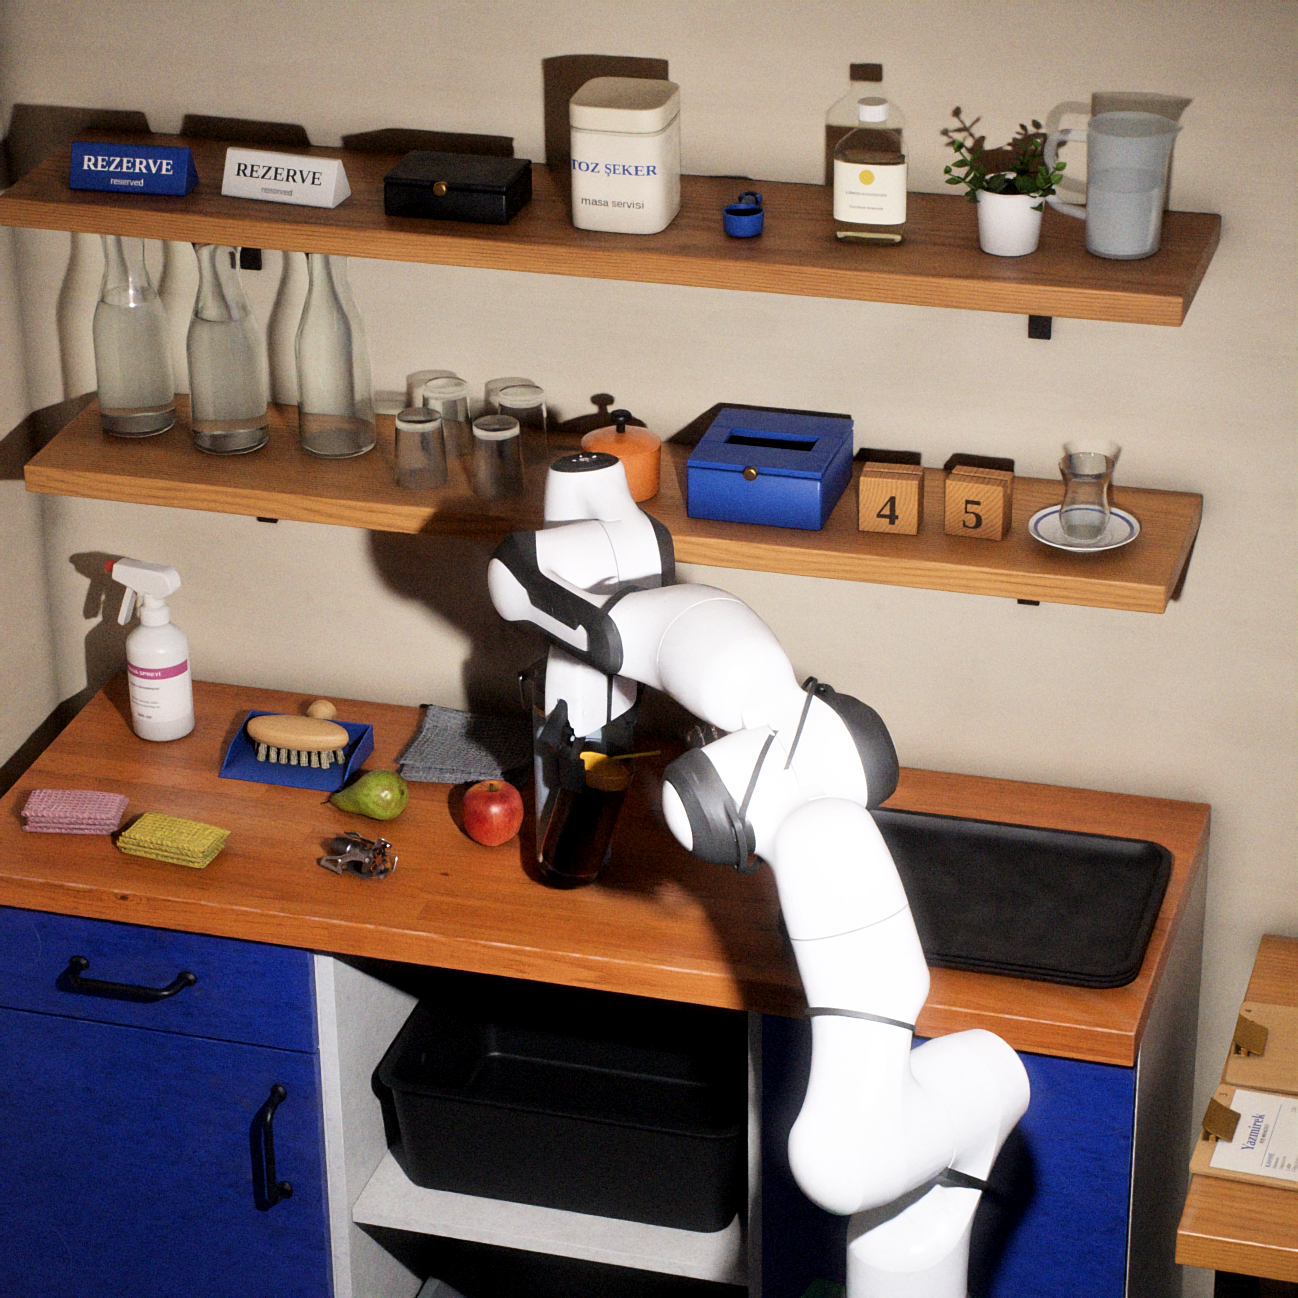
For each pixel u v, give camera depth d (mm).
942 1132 3397
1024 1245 4018
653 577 3745
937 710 4298
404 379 4320
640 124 3882
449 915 4079
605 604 3595
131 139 4255
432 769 4350
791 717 3459
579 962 4001
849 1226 3507
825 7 3965
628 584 3740
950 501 3987
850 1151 3350
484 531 4099
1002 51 3927
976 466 4147
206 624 4556
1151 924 3969
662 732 4425
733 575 4301
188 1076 4269
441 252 3963
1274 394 4003
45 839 4256
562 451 4233
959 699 4283
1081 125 3937
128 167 4097
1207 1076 4405
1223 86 3872
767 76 4019
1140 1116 3957
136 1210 4383
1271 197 3909
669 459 4204
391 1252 4489
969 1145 3426
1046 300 3778
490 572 3750
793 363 4159
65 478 4236
